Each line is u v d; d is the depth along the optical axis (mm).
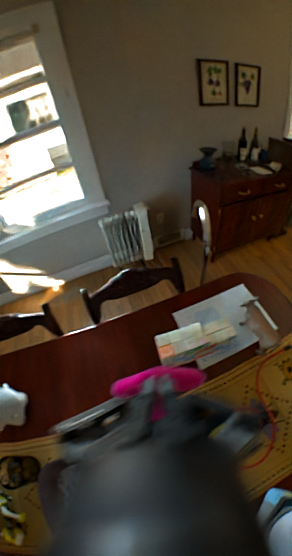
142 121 1131
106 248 1815
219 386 463
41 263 1677
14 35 545
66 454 84
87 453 72
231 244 1626
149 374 176
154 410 138
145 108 1070
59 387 522
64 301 1730
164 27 692
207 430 84
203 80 985
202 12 628
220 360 513
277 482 264
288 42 776
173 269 708
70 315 1615
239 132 1352
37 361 588
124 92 961
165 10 607
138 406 110
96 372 545
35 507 280
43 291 1857
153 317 647
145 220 1458
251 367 478
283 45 800
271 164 1277
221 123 1265
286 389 412
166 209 1723
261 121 1308
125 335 618
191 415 119
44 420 454
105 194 1444
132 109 1055
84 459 68
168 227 1878
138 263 1914
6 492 299
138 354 568
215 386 466
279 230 1772
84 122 1030
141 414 100
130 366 546
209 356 528
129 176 1401
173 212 1770
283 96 1149
